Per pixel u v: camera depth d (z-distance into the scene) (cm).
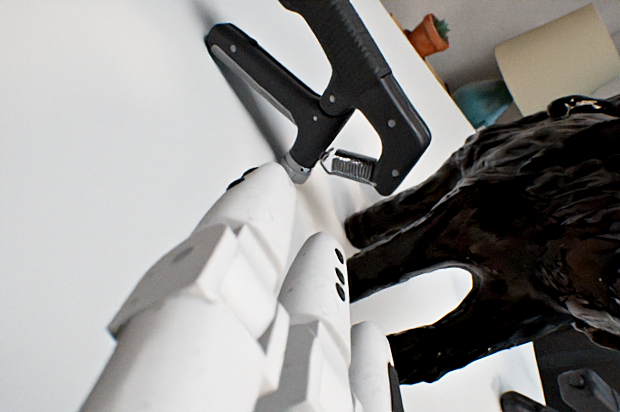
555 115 34.9
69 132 24.6
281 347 5.2
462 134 83.2
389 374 8.7
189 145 30.8
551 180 25.0
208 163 31.6
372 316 39.9
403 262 29.8
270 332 5.2
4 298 19.6
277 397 5.6
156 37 32.3
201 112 32.9
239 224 6.1
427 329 28.2
